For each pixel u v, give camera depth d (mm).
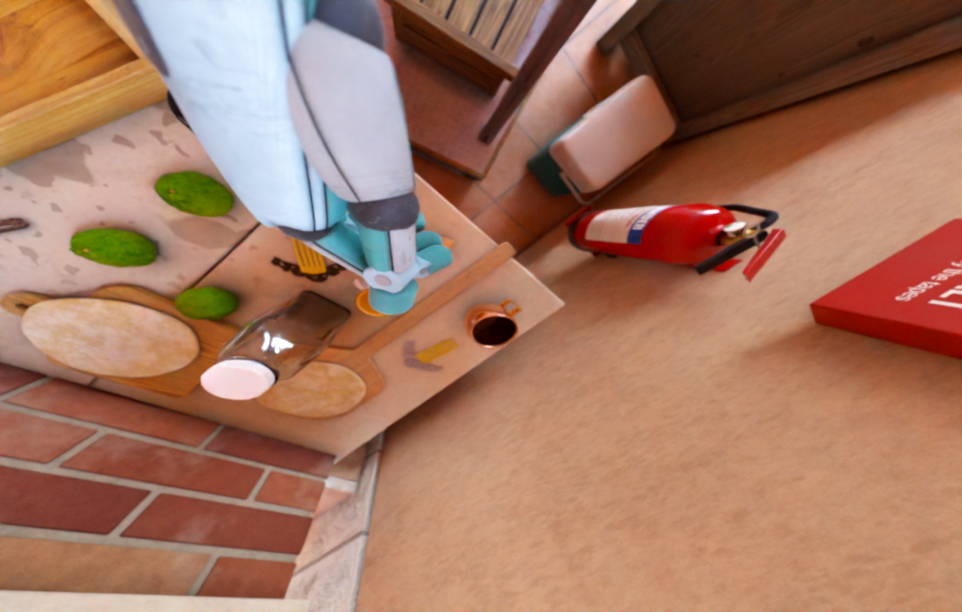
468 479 521
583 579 313
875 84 646
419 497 565
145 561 345
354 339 501
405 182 77
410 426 794
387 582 465
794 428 299
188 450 470
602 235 655
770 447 299
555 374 586
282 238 398
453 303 502
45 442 372
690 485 317
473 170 1004
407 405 606
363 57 54
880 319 284
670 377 426
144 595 297
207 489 441
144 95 289
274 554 431
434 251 150
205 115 57
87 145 314
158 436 457
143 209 352
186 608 307
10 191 321
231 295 407
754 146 771
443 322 518
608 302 657
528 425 529
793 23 683
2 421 363
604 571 307
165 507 395
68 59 274
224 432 527
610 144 897
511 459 495
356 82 55
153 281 394
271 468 531
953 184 382
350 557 547
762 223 420
